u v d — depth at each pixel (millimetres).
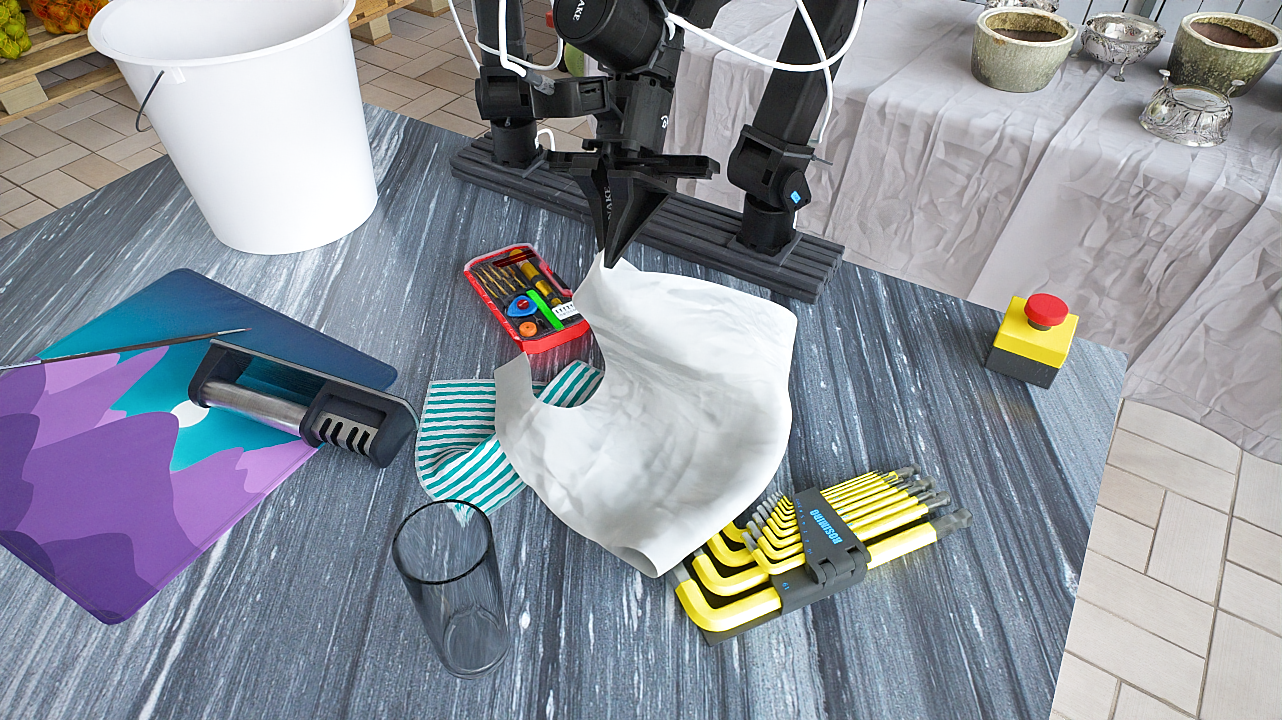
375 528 717
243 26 1020
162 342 872
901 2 1646
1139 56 1373
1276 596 1540
